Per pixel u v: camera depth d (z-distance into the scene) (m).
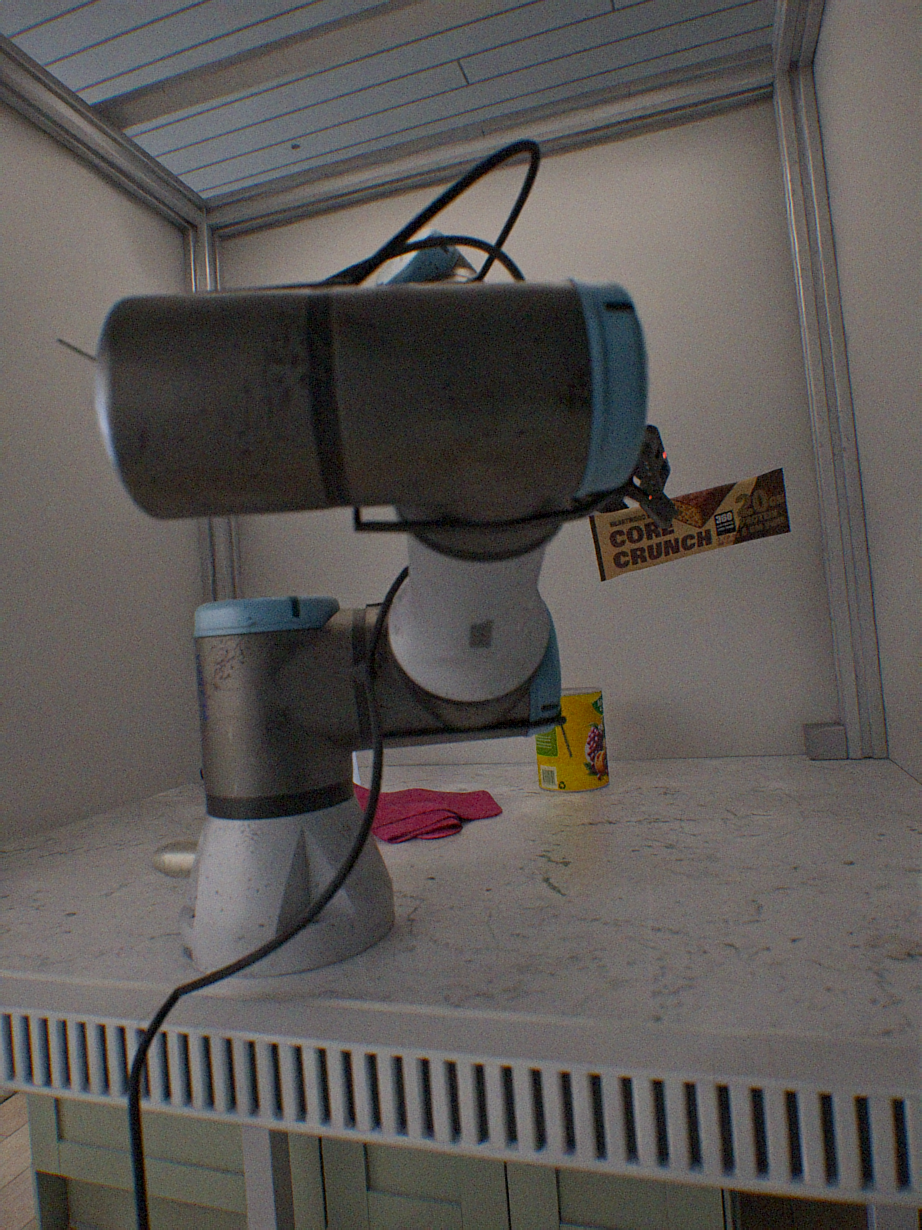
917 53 0.507
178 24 1.631
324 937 0.404
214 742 0.428
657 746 0.906
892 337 0.640
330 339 0.225
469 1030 0.333
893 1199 0.266
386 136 2.073
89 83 1.780
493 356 0.228
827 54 0.758
